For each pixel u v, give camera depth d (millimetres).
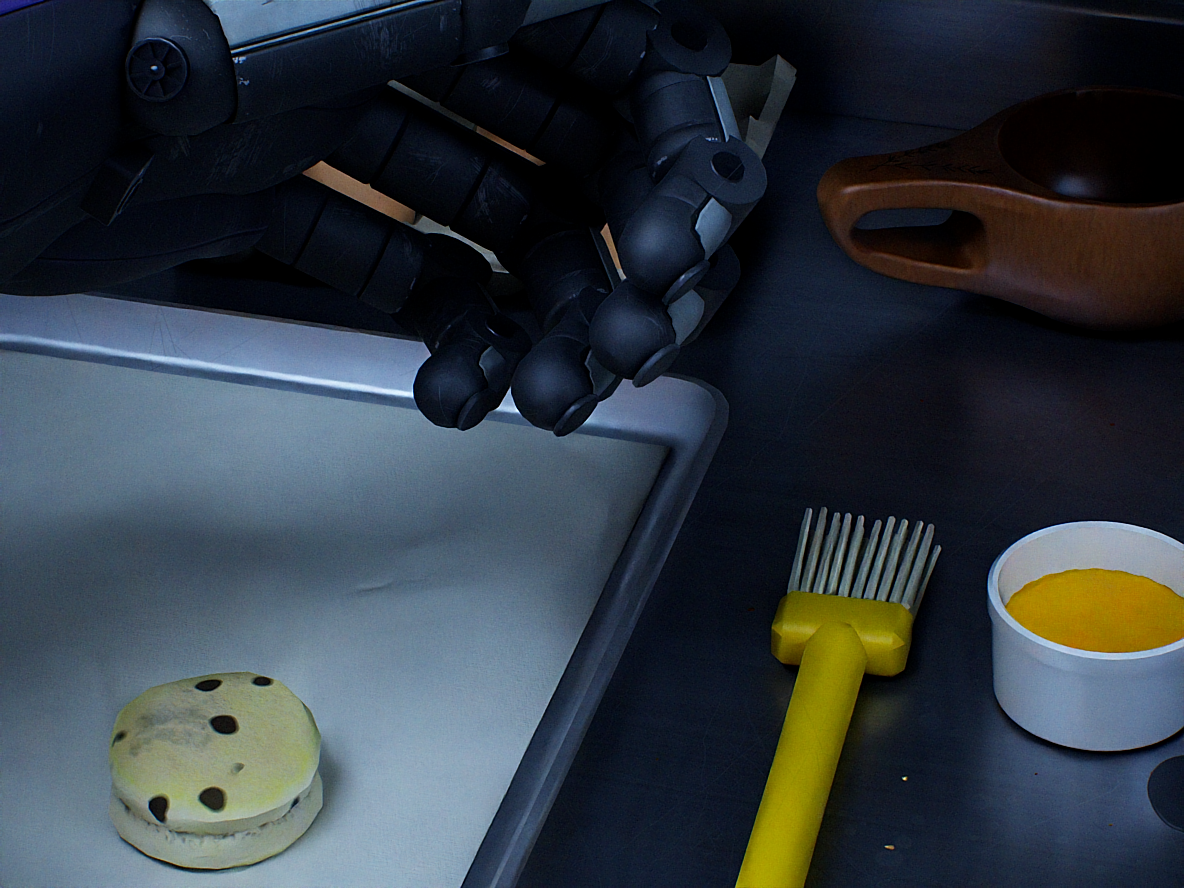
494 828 1037
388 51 919
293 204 1030
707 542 1159
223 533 1162
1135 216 1219
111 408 1226
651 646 1112
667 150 973
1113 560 1098
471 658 1104
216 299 1290
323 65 912
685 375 1206
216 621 1122
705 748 1069
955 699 1088
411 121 1023
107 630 1119
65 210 931
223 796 1008
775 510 1174
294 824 1025
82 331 1258
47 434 1213
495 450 1201
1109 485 1183
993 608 1061
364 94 984
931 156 1250
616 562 1146
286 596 1133
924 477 1189
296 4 905
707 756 1066
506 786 1052
